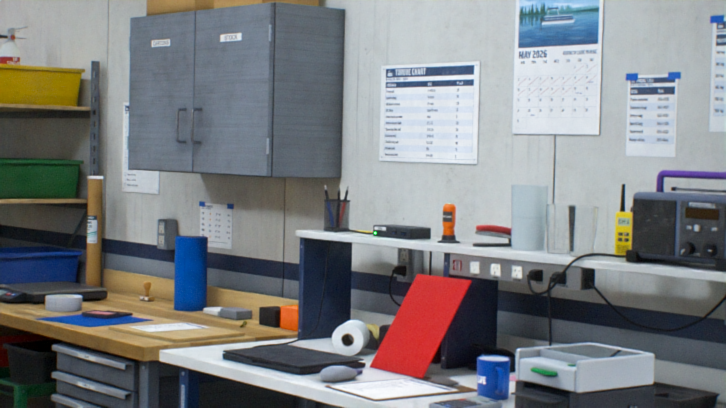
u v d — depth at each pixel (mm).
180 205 5291
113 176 5679
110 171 5698
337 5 4546
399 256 4254
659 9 3541
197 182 5198
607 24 3672
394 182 4337
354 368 3768
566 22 3777
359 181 4468
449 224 3861
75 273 5798
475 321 3849
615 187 3657
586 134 3732
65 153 5994
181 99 4722
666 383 3488
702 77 3441
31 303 5087
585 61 3727
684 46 3482
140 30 4924
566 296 3792
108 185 5711
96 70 5699
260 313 4631
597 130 3697
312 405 4549
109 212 5707
